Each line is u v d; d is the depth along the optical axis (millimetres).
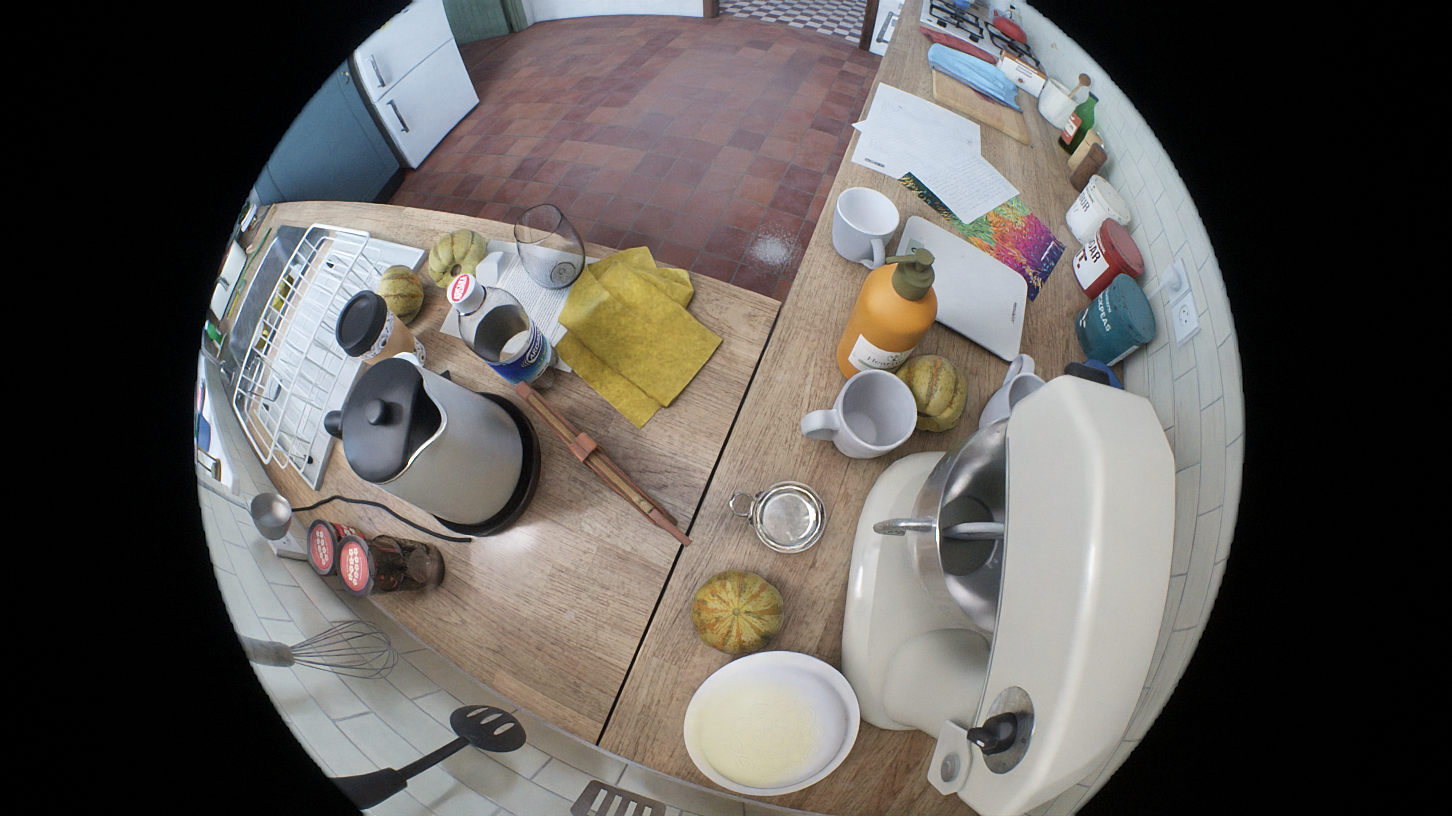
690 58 2080
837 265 626
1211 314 287
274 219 778
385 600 508
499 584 520
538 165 1844
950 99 731
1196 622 198
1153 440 208
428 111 1681
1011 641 252
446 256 546
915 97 752
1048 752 159
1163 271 449
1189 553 291
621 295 594
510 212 1769
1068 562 211
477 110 2038
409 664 414
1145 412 226
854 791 443
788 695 396
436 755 215
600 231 1718
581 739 467
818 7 2379
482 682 484
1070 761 149
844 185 668
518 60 2205
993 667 265
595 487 551
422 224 672
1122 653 168
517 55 2235
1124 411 224
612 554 531
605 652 500
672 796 407
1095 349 563
